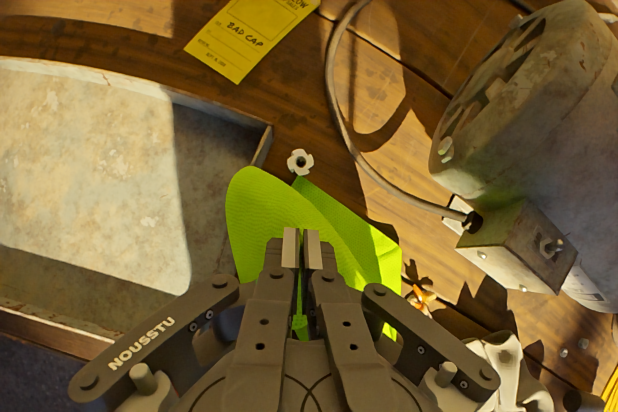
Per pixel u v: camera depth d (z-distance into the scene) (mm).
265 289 86
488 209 193
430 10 163
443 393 94
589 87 99
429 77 198
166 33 113
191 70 138
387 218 249
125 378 58
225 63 144
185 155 168
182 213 187
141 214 174
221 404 54
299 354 77
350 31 163
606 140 119
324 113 191
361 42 168
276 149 193
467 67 200
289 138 192
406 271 278
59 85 94
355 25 158
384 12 157
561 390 429
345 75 179
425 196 250
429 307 302
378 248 254
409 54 183
